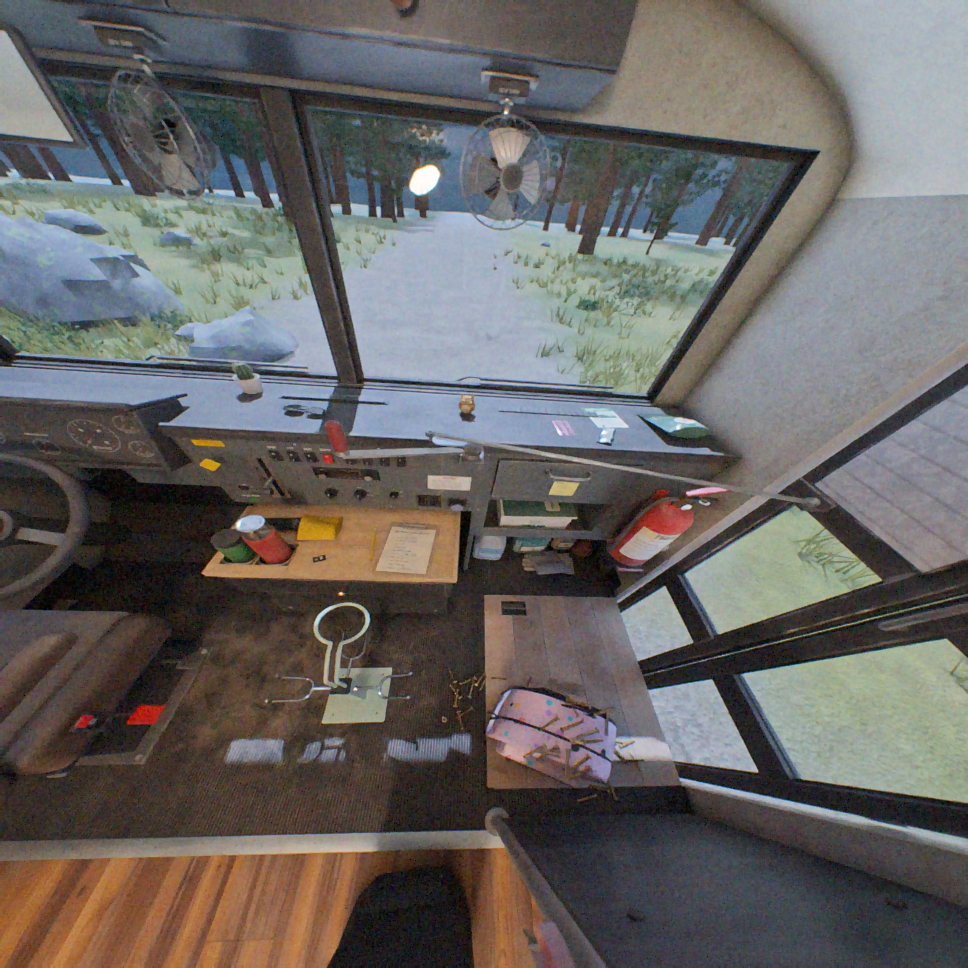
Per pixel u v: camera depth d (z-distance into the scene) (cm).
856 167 69.3
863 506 66.4
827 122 65.3
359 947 62.7
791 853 69.3
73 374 103.4
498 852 92.1
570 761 76.9
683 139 68.9
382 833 93.2
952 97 50.8
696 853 69.4
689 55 58.8
